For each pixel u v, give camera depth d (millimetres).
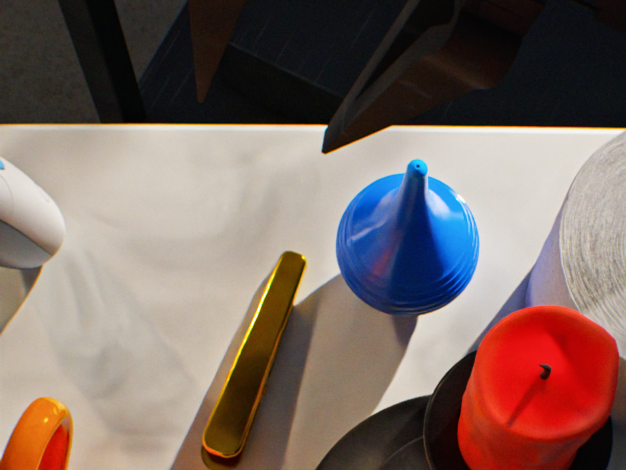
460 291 676
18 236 645
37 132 715
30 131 715
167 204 710
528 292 697
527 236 713
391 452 663
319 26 1386
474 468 436
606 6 466
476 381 384
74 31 1272
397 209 629
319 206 712
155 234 707
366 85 515
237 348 698
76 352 695
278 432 691
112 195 710
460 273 667
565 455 415
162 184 712
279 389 695
